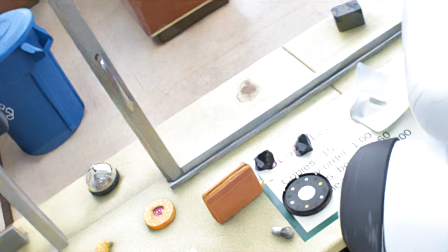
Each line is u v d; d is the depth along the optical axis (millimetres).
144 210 1173
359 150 421
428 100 338
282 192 1073
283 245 986
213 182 1159
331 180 1049
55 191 2863
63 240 1165
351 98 1182
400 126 1076
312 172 1059
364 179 394
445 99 327
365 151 413
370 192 386
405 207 371
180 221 1115
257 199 1084
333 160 1082
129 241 1125
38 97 2907
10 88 2781
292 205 1022
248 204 1083
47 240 1146
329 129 1143
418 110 353
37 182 2977
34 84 2865
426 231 363
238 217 1070
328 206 1009
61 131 3086
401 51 1227
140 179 1246
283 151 1148
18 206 1067
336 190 1028
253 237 1023
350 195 397
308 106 1214
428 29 344
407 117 1085
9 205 2915
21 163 3168
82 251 1151
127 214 1183
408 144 402
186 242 1071
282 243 990
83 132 3141
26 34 2744
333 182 1044
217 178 1163
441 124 341
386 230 381
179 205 1147
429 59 337
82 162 2950
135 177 1257
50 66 2973
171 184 1182
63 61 3855
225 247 1030
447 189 357
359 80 1164
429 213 361
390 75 1155
